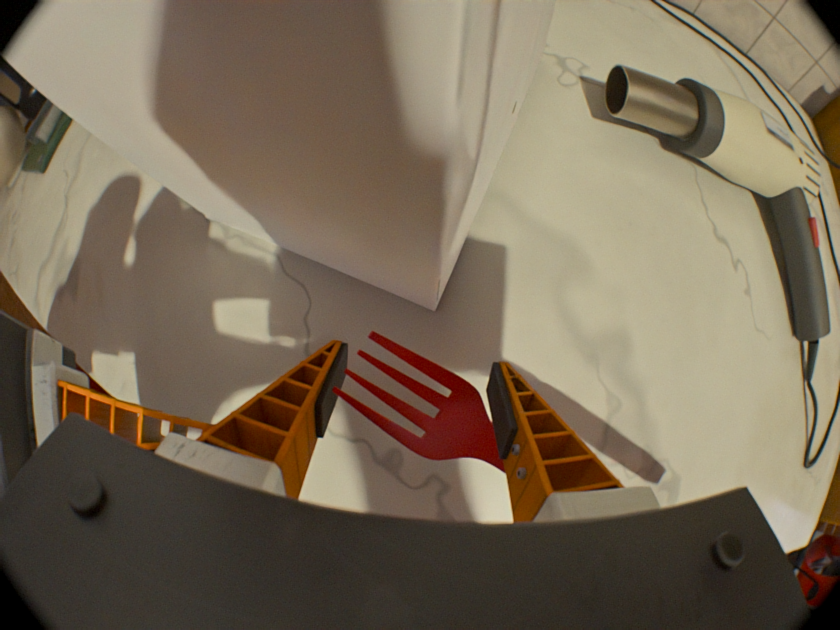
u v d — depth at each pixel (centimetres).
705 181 19.6
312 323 18.9
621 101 18.3
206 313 19.2
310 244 14.9
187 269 19.7
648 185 19.6
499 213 19.5
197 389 18.5
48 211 21.9
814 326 14.5
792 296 16.9
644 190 19.5
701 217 19.2
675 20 23.0
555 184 19.7
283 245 18.5
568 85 20.9
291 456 6.4
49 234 21.3
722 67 21.9
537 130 20.3
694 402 17.4
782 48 15.9
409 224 7.7
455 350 18.4
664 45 22.0
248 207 12.2
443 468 17.6
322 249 15.0
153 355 18.9
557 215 19.4
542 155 20.0
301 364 9.3
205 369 18.7
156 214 20.5
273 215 12.0
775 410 16.8
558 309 18.6
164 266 19.8
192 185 12.2
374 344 18.6
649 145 20.0
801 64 15.0
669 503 16.5
